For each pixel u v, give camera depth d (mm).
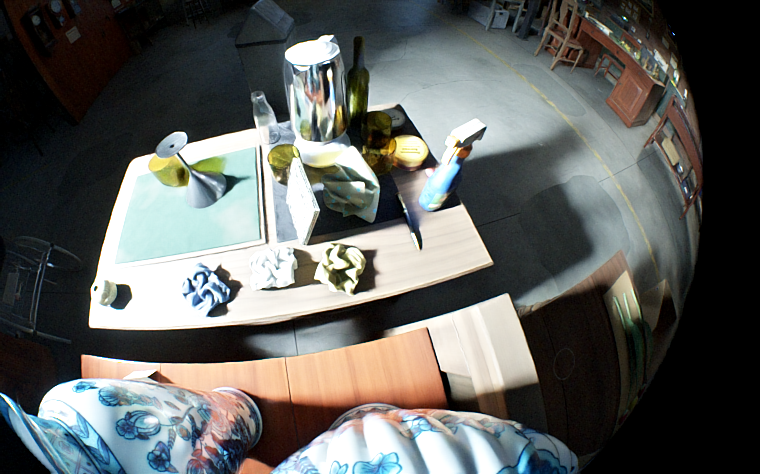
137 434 91
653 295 507
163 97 2436
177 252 495
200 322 414
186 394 184
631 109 1399
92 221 1509
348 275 428
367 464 77
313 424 287
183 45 3458
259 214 538
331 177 516
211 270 459
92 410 87
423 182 550
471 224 473
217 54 2935
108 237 548
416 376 314
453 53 2379
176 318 420
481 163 1453
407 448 80
